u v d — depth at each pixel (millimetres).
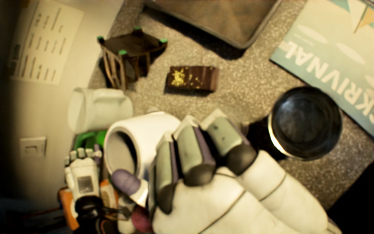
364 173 730
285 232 63
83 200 321
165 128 282
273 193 64
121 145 311
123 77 361
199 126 113
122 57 311
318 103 202
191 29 354
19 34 271
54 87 415
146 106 426
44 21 298
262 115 277
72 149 569
